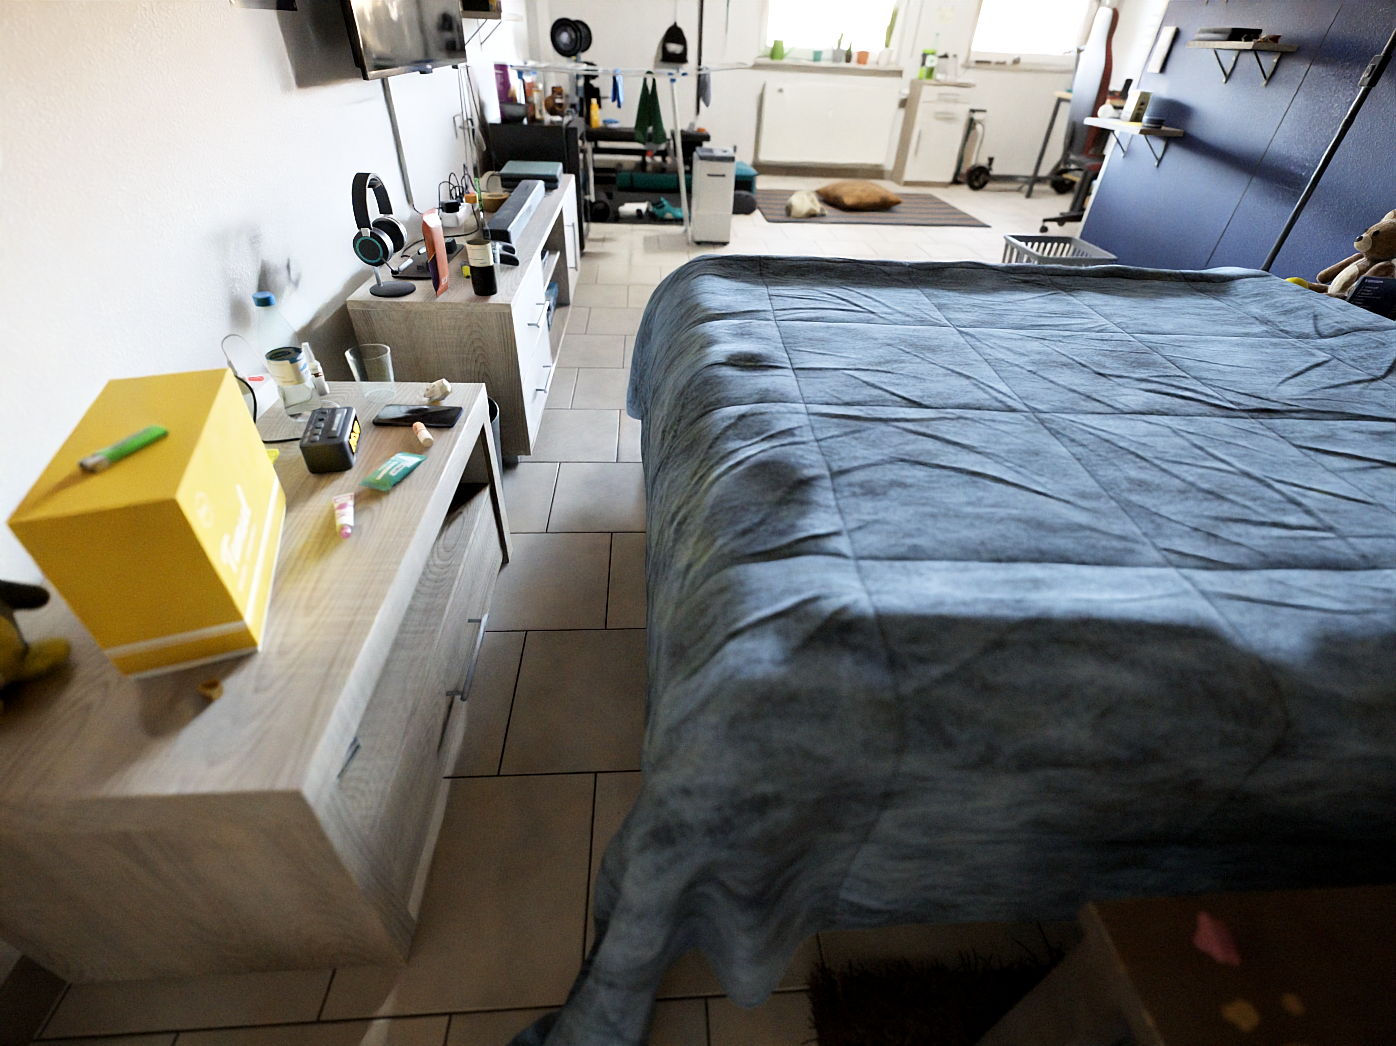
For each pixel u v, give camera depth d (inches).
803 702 23.93
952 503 34.06
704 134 192.16
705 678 26.77
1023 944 37.39
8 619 26.92
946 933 37.68
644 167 229.73
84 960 32.13
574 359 100.28
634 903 24.85
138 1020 32.82
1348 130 81.22
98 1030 32.43
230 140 48.27
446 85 100.69
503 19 107.70
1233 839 29.53
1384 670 26.41
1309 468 38.71
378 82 75.07
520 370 67.47
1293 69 88.08
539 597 58.30
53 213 33.83
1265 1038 19.75
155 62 40.93
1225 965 21.29
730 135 232.19
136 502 23.64
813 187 225.63
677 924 29.66
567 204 108.62
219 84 47.06
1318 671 26.05
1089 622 26.78
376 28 64.13
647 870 24.33
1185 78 105.71
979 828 27.32
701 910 29.50
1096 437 40.52
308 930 31.73
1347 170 81.37
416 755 37.81
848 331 53.54
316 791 25.53
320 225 61.53
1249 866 31.17
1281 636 27.31
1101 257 118.44
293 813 25.22
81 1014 32.91
